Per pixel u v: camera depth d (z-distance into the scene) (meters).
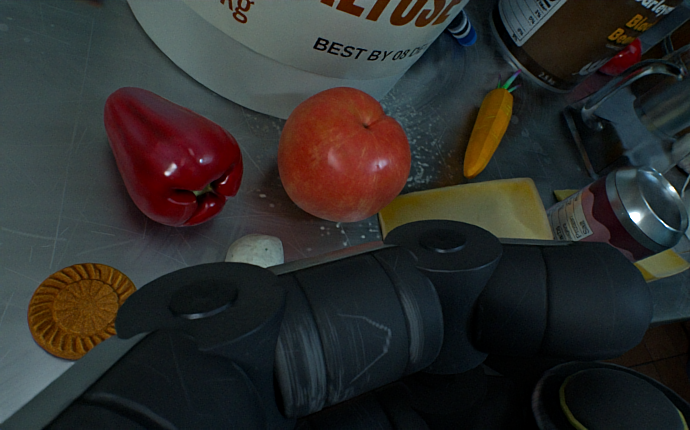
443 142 0.412
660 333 1.997
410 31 0.279
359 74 0.302
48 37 0.275
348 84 0.310
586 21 0.485
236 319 0.060
